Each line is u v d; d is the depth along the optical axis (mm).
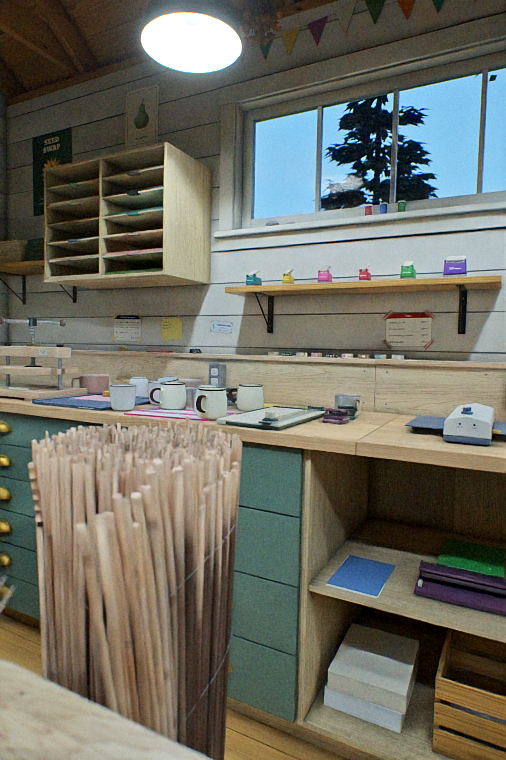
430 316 1775
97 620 419
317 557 1405
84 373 2460
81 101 2522
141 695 480
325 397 1872
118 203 2122
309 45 1943
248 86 2058
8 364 2111
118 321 2470
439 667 1292
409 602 1263
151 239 2080
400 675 1397
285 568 1347
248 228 2068
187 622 539
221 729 652
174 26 1558
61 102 2591
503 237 1656
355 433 1318
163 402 1673
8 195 2817
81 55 2467
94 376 2187
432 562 1504
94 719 323
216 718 612
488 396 1610
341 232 1904
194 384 2022
